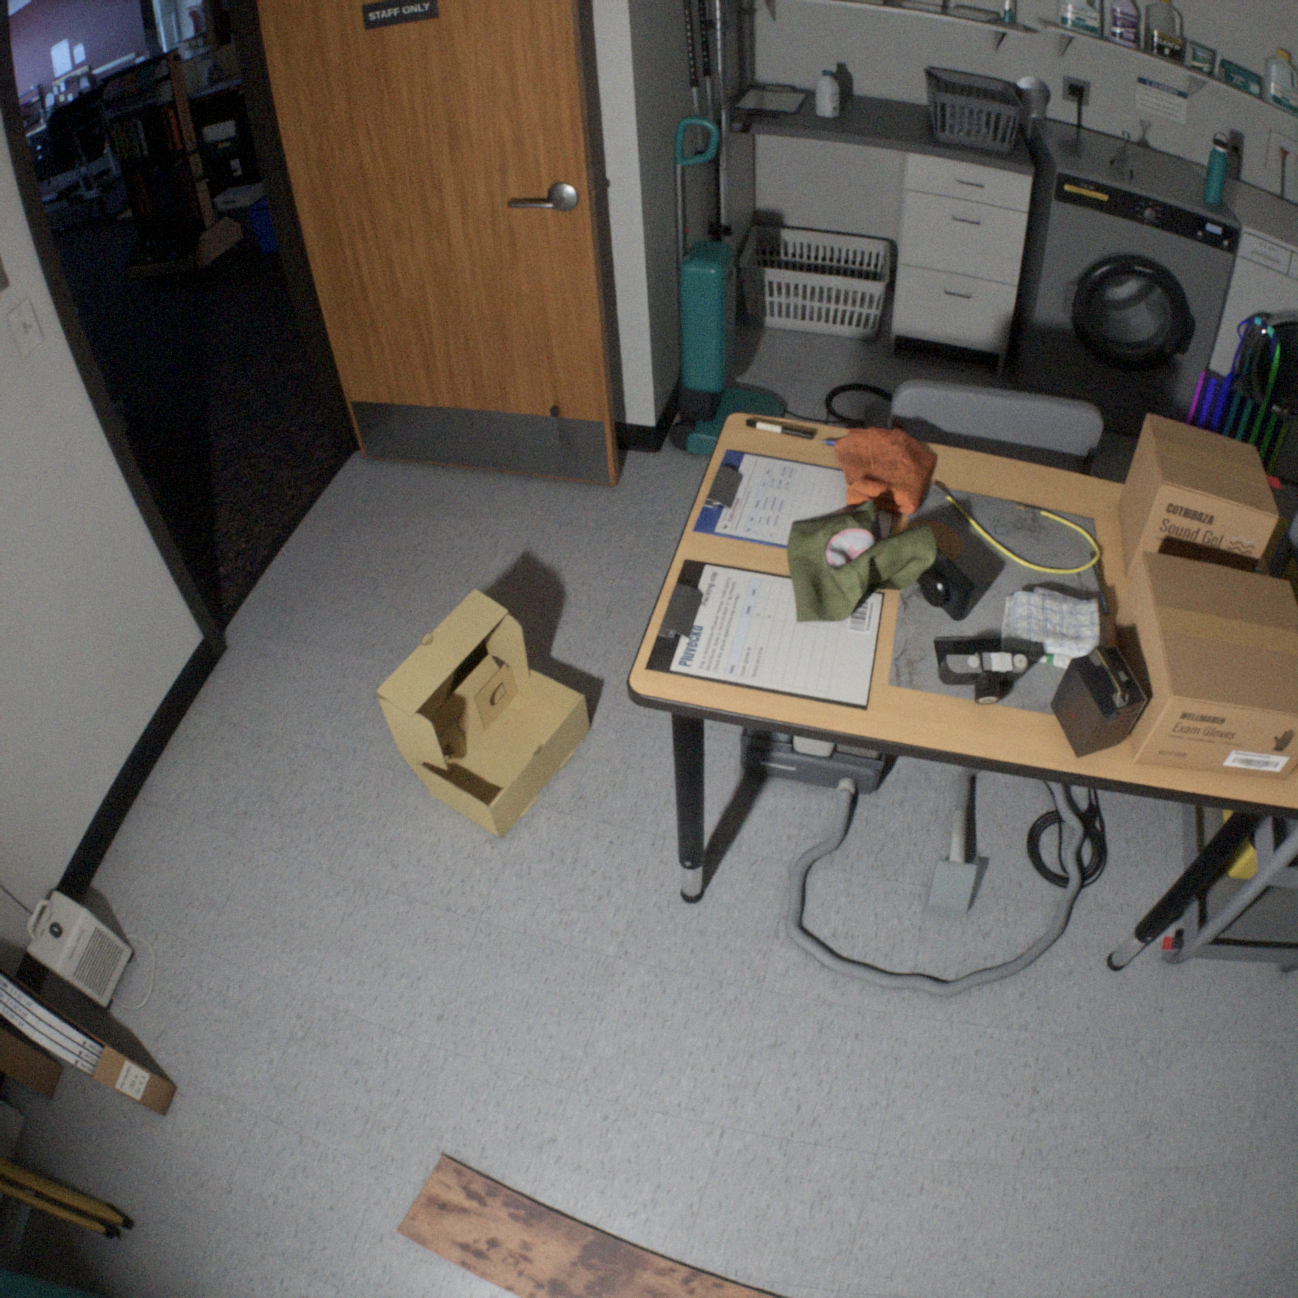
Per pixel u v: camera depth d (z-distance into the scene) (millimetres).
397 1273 1321
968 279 2861
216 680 2337
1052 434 1669
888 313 3448
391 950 1808
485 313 2381
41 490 1608
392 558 2612
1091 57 2474
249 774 2124
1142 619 1168
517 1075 1619
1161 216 2203
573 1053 1649
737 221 3206
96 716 1911
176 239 4240
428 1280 1315
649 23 1943
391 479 2867
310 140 2040
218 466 3025
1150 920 1480
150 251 4235
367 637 2409
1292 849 1178
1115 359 2624
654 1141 1518
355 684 2302
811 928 1802
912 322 3071
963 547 1426
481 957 1795
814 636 1316
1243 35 2023
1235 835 1203
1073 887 1758
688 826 1608
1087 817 1884
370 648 2382
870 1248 1327
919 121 2729
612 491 2747
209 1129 1505
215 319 3915
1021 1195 1352
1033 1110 1472
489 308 2365
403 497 2799
